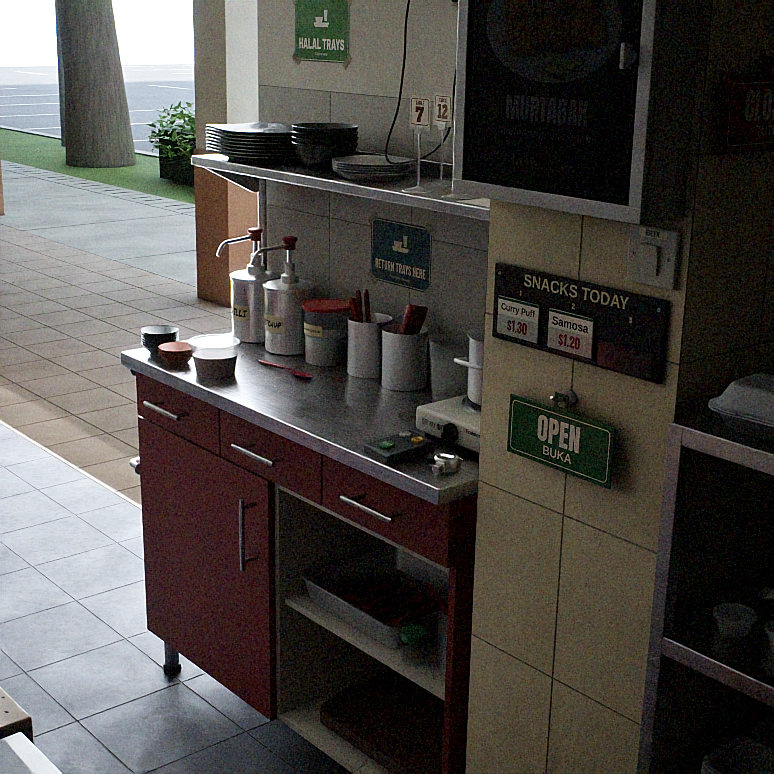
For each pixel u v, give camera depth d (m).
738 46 1.683
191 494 2.903
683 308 1.746
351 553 2.836
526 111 1.780
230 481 2.755
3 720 1.478
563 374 1.945
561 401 1.925
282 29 2.999
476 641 2.224
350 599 2.700
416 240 2.759
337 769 2.839
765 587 1.925
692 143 1.685
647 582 1.888
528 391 2.011
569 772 2.097
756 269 1.841
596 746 2.035
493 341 2.053
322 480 2.486
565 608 2.034
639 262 1.780
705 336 1.794
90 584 3.730
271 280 3.020
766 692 1.692
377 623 2.515
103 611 3.564
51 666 3.257
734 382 1.699
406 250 2.791
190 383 2.745
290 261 2.960
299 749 2.914
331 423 2.487
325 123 2.798
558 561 2.028
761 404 1.655
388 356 2.699
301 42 2.950
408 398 2.660
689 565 1.913
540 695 2.119
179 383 2.783
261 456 2.566
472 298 2.654
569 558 2.007
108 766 2.830
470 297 2.659
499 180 1.846
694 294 1.751
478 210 2.253
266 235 3.146
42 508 4.289
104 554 3.938
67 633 3.432
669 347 1.777
